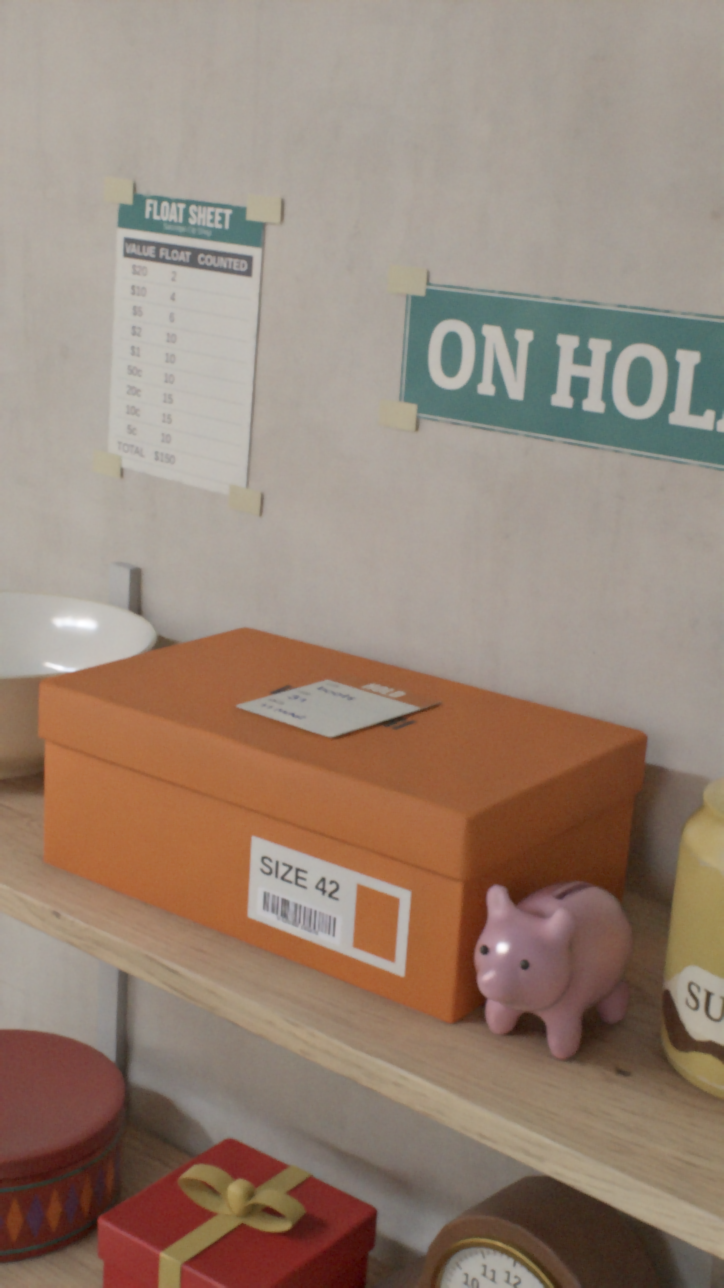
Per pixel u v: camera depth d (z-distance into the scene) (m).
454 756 0.964
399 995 0.927
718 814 0.836
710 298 1.008
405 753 0.964
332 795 0.924
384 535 1.195
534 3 1.050
